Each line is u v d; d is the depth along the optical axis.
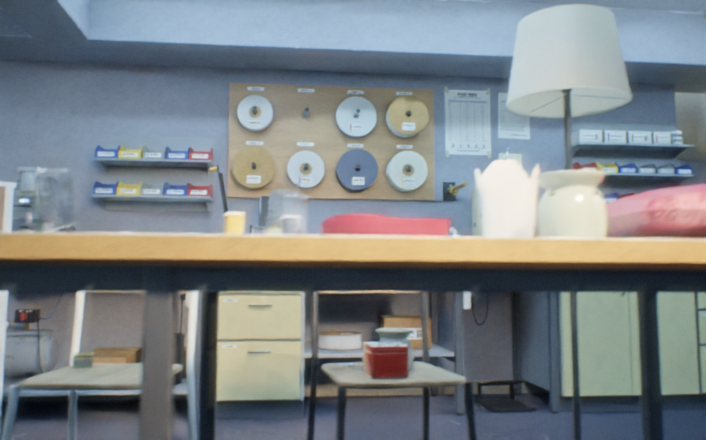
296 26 3.746
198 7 3.695
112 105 4.002
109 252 0.800
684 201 0.979
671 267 0.913
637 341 3.554
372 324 4.036
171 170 3.981
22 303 3.828
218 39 3.689
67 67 3.997
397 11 3.821
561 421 3.306
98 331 3.858
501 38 3.874
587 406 3.548
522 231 1.208
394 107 4.032
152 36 3.650
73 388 1.649
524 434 3.034
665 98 4.405
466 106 4.247
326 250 0.829
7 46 3.731
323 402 3.766
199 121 4.050
